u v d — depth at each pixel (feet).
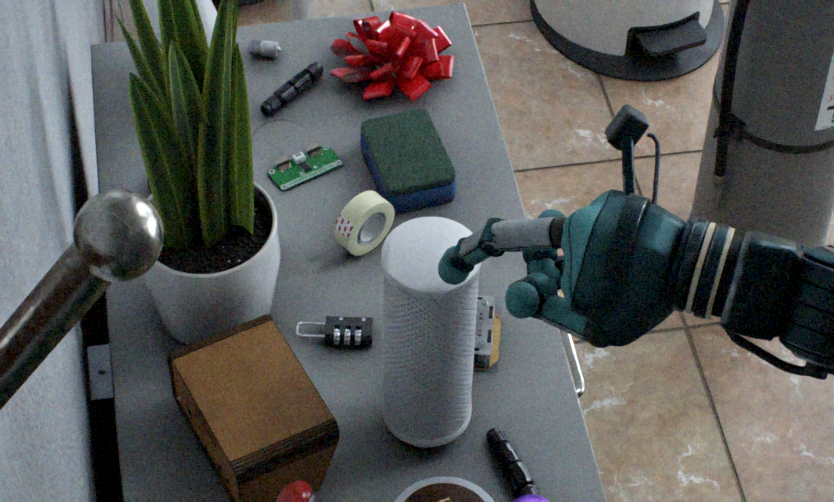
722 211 7.875
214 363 4.489
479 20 9.500
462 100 5.503
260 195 4.755
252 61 5.590
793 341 3.460
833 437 7.777
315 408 4.410
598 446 7.709
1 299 3.034
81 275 0.791
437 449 4.645
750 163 7.555
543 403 4.755
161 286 4.614
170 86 4.152
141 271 0.787
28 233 3.684
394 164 5.167
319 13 9.495
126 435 4.634
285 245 5.089
